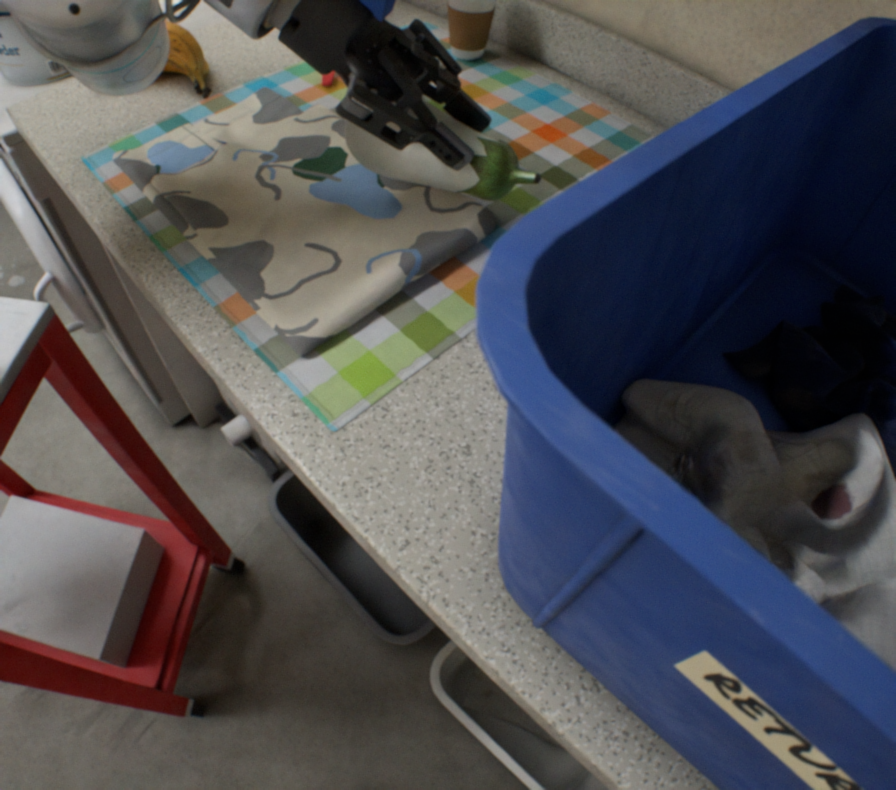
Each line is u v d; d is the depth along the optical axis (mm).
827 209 514
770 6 515
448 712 1098
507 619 352
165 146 594
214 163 569
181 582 994
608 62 680
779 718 175
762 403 450
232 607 1183
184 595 992
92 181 565
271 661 1128
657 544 166
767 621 125
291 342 456
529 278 181
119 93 475
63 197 831
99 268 968
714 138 246
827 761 167
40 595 857
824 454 399
